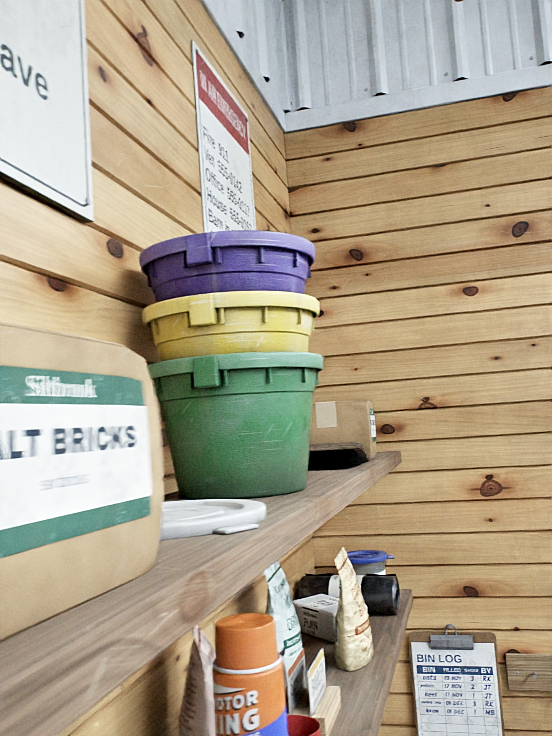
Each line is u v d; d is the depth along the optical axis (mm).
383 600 1644
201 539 578
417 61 1992
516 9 1929
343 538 1968
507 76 1919
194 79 1334
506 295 1893
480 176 1929
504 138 1919
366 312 1989
